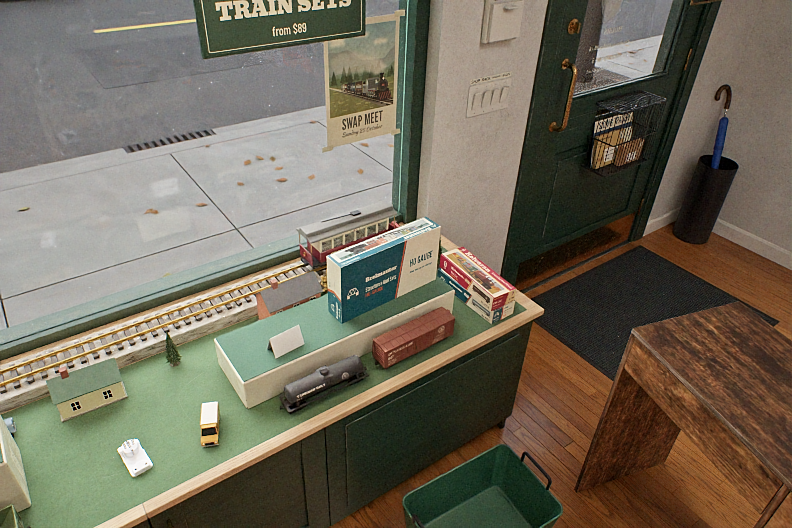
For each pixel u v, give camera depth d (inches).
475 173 89.85
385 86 76.76
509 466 77.19
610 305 113.68
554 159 101.16
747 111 123.47
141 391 60.97
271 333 63.03
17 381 59.02
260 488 59.55
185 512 54.08
